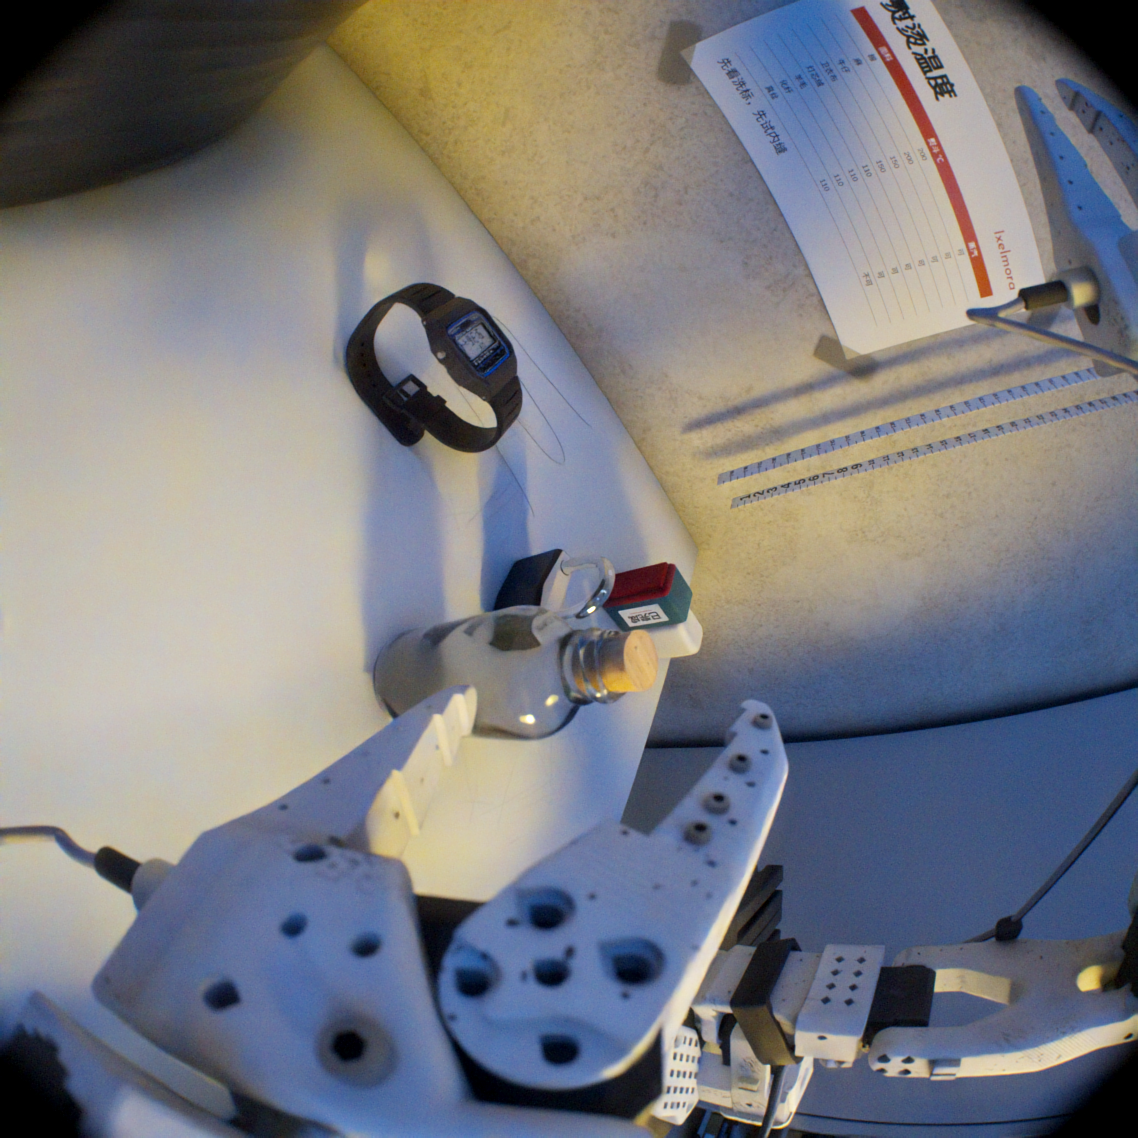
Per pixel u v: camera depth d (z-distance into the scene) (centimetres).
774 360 27.9
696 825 6.3
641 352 31.0
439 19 16.5
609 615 29.1
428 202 23.6
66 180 7.1
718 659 50.7
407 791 8.2
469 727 11.2
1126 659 27.8
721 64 15.7
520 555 24.3
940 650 38.2
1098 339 7.2
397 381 20.2
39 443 8.7
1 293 6.9
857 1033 11.1
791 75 14.8
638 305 28.6
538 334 29.3
